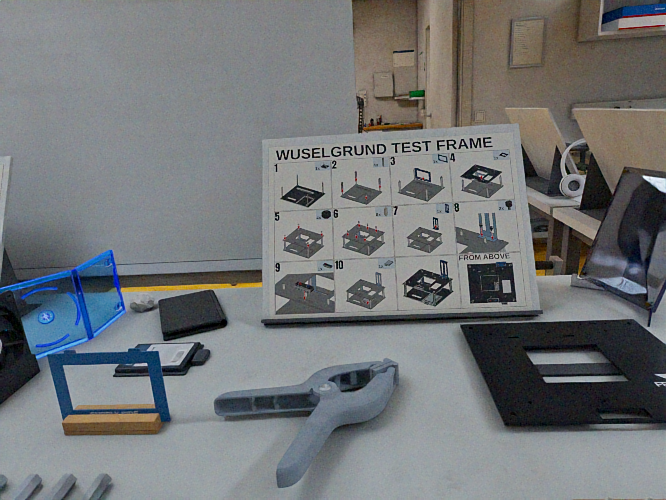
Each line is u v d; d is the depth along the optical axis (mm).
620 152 1137
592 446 443
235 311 804
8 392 591
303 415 518
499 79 3371
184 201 898
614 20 2982
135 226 921
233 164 870
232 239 917
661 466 415
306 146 784
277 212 766
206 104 839
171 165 878
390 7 6215
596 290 787
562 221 1310
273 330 724
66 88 846
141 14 799
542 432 466
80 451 485
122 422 501
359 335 690
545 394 505
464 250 727
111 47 819
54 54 829
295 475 395
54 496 413
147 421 499
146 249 935
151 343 688
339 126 836
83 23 810
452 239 732
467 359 606
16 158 893
